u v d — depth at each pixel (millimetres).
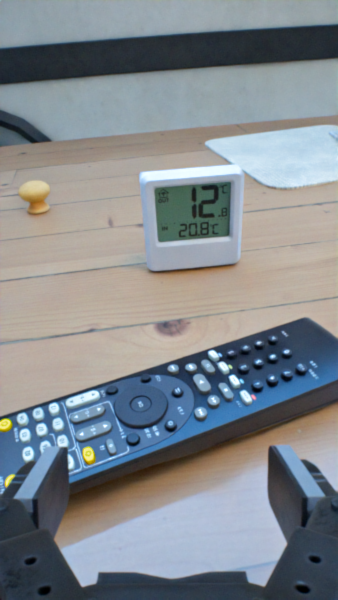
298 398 229
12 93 1091
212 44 1074
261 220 470
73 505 210
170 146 739
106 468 198
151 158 687
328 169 587
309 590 74
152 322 330
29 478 126
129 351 303
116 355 301
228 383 236
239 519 200
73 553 191
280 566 80
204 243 375
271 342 259
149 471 224
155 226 363
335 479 213
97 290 372
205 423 215
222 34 1064
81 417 219
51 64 1055
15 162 716
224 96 1159
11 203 558
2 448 208
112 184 595
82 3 1002
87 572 184
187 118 1180
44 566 80
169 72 1109
